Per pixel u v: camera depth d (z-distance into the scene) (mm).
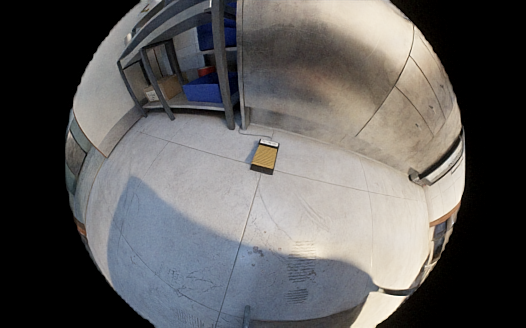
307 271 218
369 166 489
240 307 130
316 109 355
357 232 284
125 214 205
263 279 203
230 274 203
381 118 265
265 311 125
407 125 209
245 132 544
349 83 233
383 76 155
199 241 249
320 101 324
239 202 344
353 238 272
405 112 183
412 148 258
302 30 154
